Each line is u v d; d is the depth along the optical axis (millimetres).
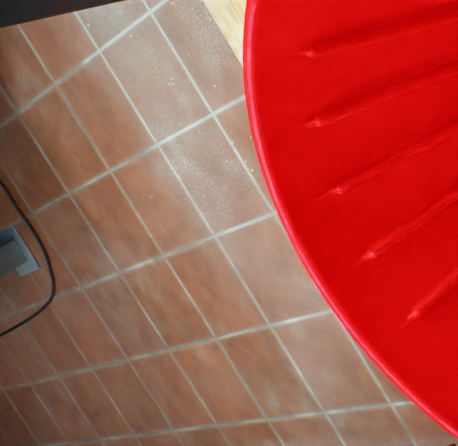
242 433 2373
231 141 1885
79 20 2007
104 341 2595
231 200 1972
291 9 172
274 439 2295
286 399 2185
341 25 179
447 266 197
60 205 2405
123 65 1985
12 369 3065
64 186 2351
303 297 1974
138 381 2581
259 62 176
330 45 179
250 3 169
